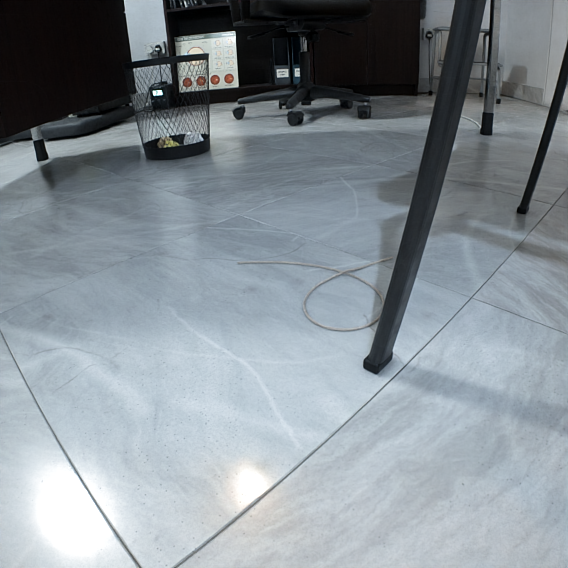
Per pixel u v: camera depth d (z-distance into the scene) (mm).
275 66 2525
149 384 401
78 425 355
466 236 656
